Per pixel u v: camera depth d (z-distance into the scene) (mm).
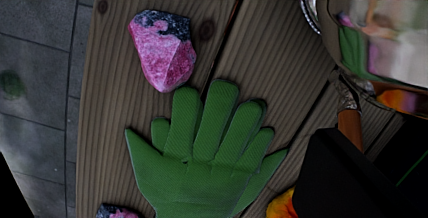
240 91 213
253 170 254
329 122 240
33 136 1216
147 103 210
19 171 1340
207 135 227
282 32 188
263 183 270
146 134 227
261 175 262
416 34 68
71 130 1219
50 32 952
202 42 187
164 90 169
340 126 121
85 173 247
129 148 227
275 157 251
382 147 269
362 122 245
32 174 1360
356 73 105
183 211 274
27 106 1120
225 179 253
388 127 254
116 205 277
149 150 228
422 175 213
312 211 67
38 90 1083
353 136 112
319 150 64
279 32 188
